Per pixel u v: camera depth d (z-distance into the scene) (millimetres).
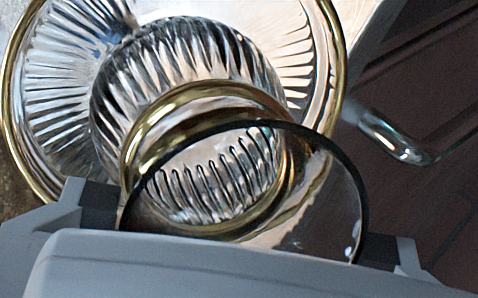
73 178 297
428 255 1606
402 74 713
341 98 354
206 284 120
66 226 280
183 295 118
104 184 296
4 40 740
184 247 127
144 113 296
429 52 729
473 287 1570
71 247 126
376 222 1052
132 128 298
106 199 289
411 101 792
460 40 778
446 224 1576
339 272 124
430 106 860
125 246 126
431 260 1606
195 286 119
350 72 592
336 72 351
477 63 889
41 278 122
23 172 350
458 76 864
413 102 800
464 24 758
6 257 243
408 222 1228
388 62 678
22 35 332
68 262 123
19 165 348
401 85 732
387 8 562
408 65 708
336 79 352
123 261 124
